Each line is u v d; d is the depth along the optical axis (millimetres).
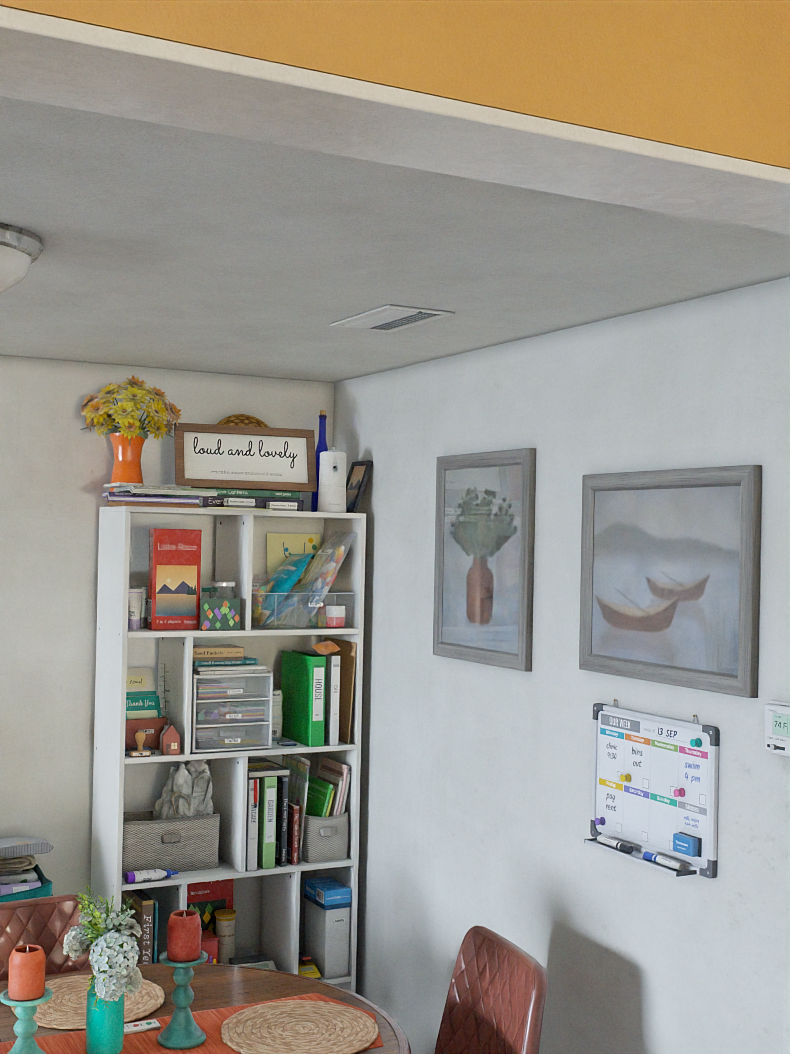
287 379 4475
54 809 4102
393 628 4111
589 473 3198
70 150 1855
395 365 4066
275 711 4255
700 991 2794
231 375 4379
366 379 4328
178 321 3318
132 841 3946
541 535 3379
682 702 2869
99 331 3511
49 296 3006
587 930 3161
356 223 2248
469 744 3678
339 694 4303
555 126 890
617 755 3057
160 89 813
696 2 949
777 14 986
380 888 4148
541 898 3340
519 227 2251
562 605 3288
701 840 2788
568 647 3260
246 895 4348
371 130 885
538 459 3400
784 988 2576
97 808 4052
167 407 4056
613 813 3066
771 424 2645
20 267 2385
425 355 3832
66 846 4120
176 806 4035
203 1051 2750
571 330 3281
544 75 886
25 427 4058
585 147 913
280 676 4464
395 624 4099
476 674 3653
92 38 740
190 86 806
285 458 4224
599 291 2806
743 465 2683
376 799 4188
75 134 1780
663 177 983
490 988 3055
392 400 4155
